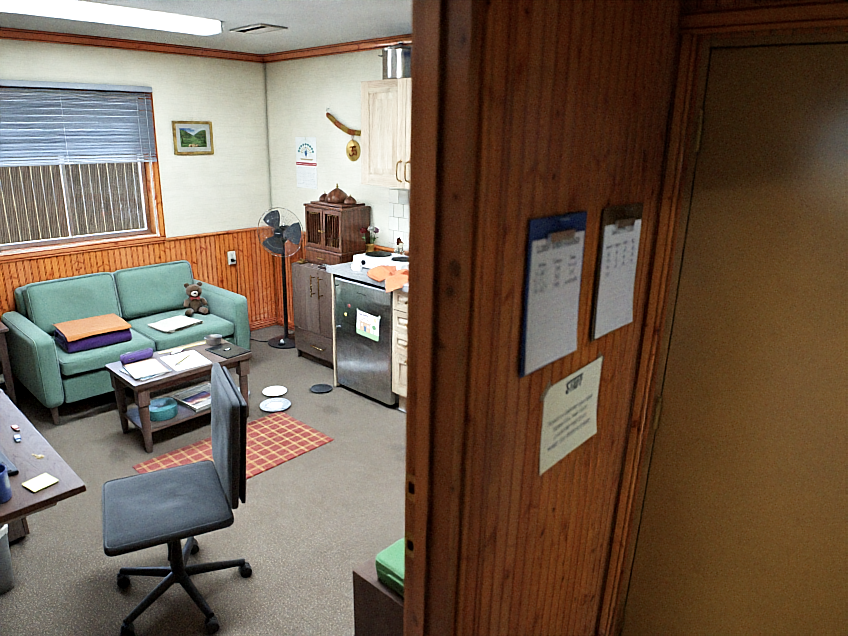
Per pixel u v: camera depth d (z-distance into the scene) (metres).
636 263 1.517
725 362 1.540
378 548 2.635
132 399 4.041
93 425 3.663
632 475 1.785
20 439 2.011
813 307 1.373
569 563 1.659
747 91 1.370
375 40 4.068
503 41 0.905
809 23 1.247
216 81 4.744
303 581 2.423
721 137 1.432
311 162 4.877
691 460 1.659
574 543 1.652
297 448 3.454
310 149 4.852
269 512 2.868
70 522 2.733
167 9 3.132
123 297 4.302
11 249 3.985
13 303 3.995
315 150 4.812
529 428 1.284
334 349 4.238
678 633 1.798
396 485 3.122
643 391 1.704
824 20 1.227
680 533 1.727
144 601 2.157
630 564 1.866
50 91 3.879
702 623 1.736
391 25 3.571
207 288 4.657
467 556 1.185
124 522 2.025
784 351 1.437
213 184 4.928
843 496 1.408
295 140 4.959
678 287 1.594
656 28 1.339
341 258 4.405
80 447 3.399
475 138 0.931
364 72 4.261
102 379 3.768
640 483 1.784
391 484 3.130
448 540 1.139
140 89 4.262
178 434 3.588
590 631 1.962
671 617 1.804
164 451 3.390
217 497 2.201
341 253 4.406
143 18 3.150
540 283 1.163
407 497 1.194
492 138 0.941
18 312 3.963
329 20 3.440
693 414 1.628
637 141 1.385
